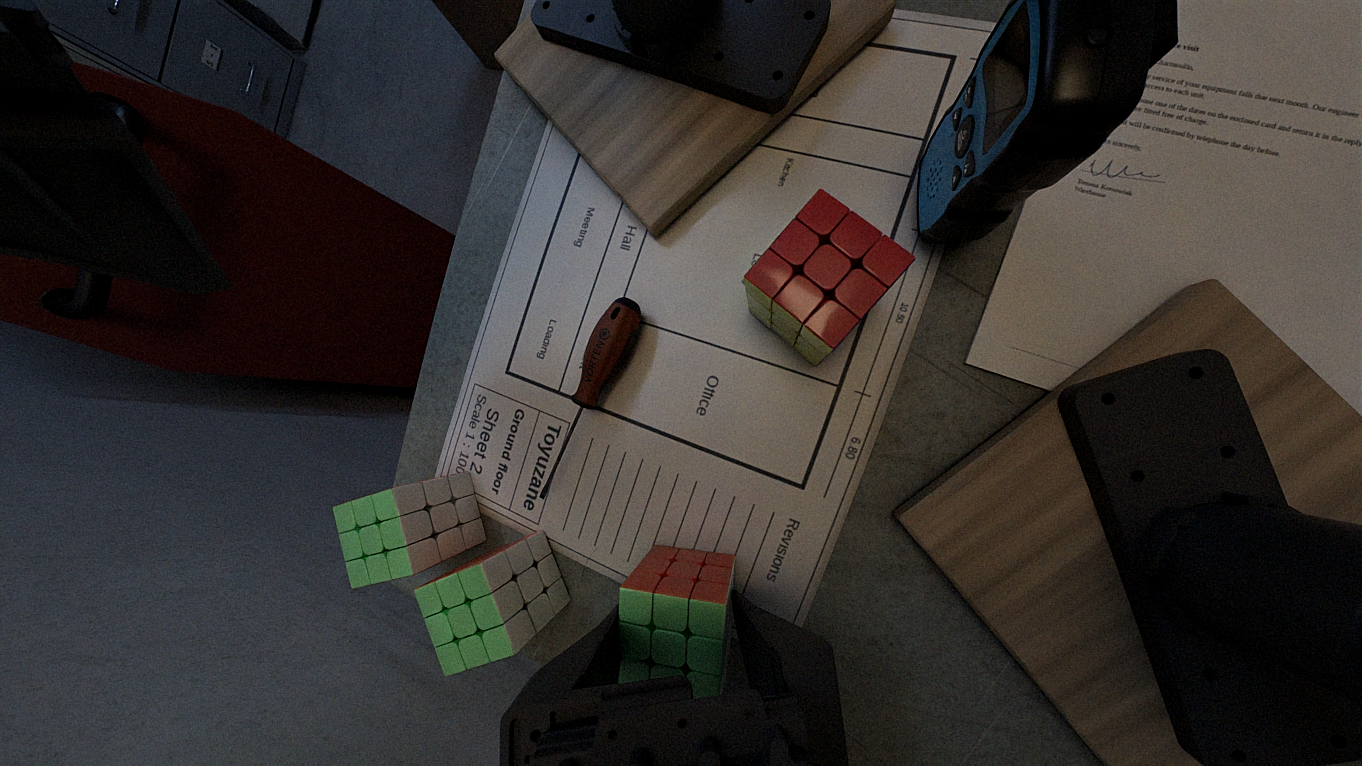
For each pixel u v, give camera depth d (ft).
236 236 1.664
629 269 0.742
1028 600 0.543
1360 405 0.489
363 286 2.263
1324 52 0.501
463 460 0.817
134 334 1.458
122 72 3.639
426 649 0.777
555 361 0.773
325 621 0.763
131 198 0.339
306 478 1.292
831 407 0.656
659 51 0.636
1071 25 0.310
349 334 2.265
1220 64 0.529
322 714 0.591
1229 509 0.435
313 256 1.972
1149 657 0.506
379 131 4.623
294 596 0.798
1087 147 0.347
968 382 0.611
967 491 0.564
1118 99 0.309
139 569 0.735
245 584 0.786
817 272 0.487
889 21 0.628
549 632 0.769
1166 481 0.482
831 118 0.663
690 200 0.691
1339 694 0.327
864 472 0.644
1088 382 0.513
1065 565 0.533
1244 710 0.457
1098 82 0.308
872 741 0.631
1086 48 0.307
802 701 0.364
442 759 0.583
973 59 0.613
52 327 1.272
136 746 0.476
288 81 4.843
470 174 4.292
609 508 0.742
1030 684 0.581
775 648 0.391
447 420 0.832
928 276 0.623
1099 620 0.522
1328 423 0.467
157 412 1.414
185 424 1.391
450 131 4.372
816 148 0.668
